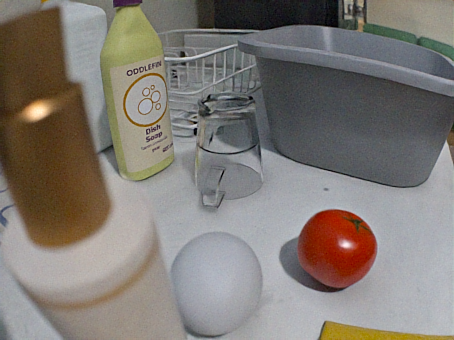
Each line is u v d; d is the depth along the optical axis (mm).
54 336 184
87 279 67
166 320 100
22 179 61
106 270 70
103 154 436
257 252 269
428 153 298
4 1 370
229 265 180
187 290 173
